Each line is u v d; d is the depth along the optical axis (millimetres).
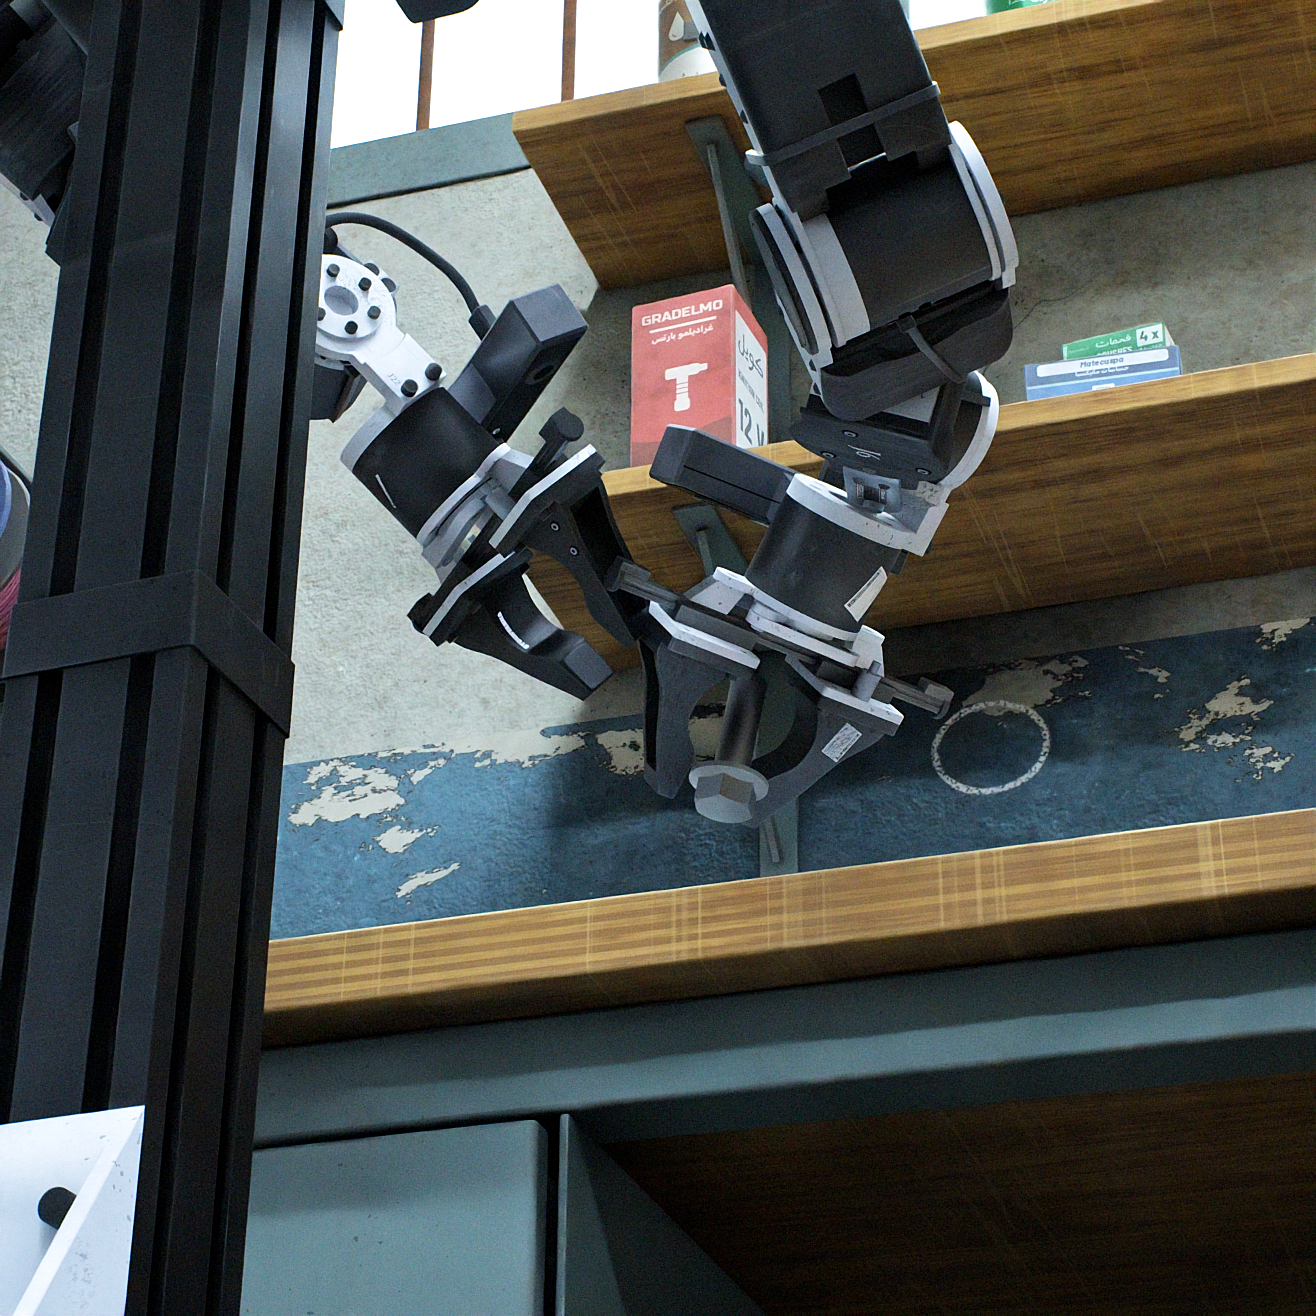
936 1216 1317
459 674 1941
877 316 1076
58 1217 768
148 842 832
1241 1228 1328
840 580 1286
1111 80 1857
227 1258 820
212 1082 829
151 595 872
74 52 1318
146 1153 788
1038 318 1935
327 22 1036
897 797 1800
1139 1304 1427
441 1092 1112
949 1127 1220
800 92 1036
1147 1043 1038
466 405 1341
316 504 2044
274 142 977
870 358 1122
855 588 1290
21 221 2261
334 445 2064
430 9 1060
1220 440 1666
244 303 946
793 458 1693
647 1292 1151
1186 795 1743
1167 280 1918
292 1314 1077
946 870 1059
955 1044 1059
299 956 1124
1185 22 1811
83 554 891
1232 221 1925
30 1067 810
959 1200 1298
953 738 1808
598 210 1973
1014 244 1070
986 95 1870
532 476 1278
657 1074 1089
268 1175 1106
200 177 963
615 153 1921
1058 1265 1376
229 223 935
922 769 1804
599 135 1906
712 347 1837
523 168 2130
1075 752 1778
